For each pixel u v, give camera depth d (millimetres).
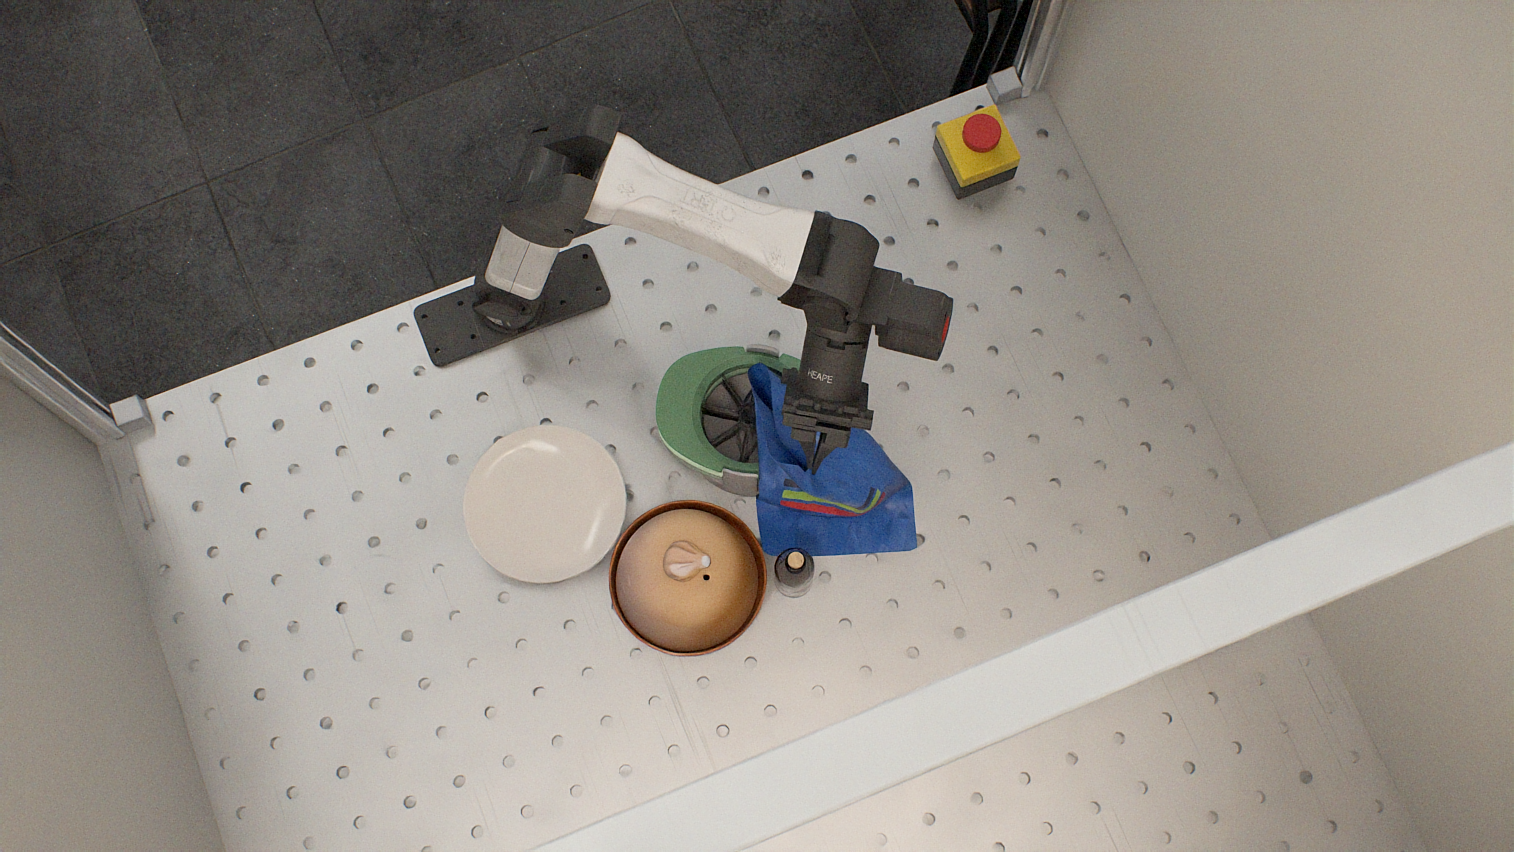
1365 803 1693
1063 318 1831
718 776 778
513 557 1747
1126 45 1647
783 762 780
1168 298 1788
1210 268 1655
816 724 1712
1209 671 1728
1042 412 1802
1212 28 1460
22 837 1197
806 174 1887
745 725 1711
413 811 1687
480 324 1815
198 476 1779
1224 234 1594
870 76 2791
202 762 1699
